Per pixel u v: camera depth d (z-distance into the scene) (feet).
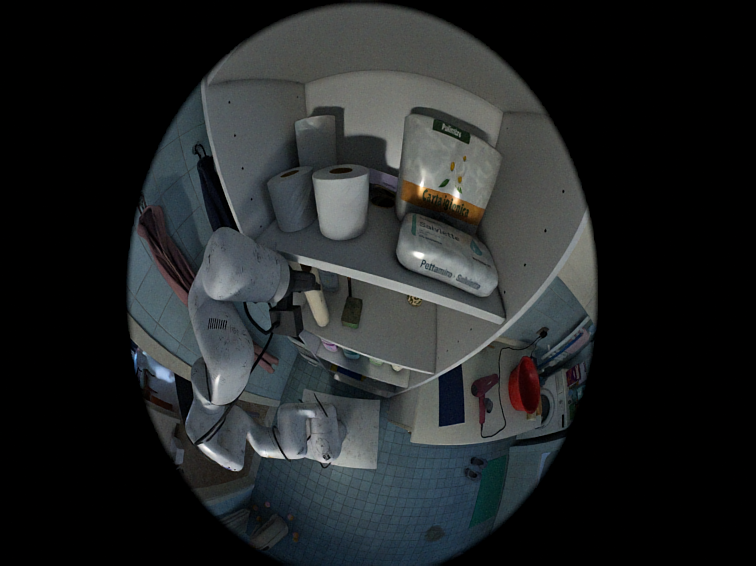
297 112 0.774
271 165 0.802
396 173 1.144
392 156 1.046
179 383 1.388
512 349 2.035
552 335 1.364
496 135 0.520
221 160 0.409
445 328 1.451
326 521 1.732
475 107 0.468
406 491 2.393
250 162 0.616
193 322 0.308
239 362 0.384
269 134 0.651
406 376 2.375
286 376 4.233
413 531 1.405
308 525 1.523
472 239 0.666
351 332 1.690
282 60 0.238
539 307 1.276
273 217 1.017
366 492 2.456
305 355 4.215
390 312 1.844
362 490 2.496
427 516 1.691
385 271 0.715
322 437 1.037
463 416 1.558
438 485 2.329
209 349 0.301
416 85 0.548
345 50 0.288
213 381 0.297
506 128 0.388
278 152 0.811
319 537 1.277
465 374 1.940
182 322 0.961
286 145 0.854
